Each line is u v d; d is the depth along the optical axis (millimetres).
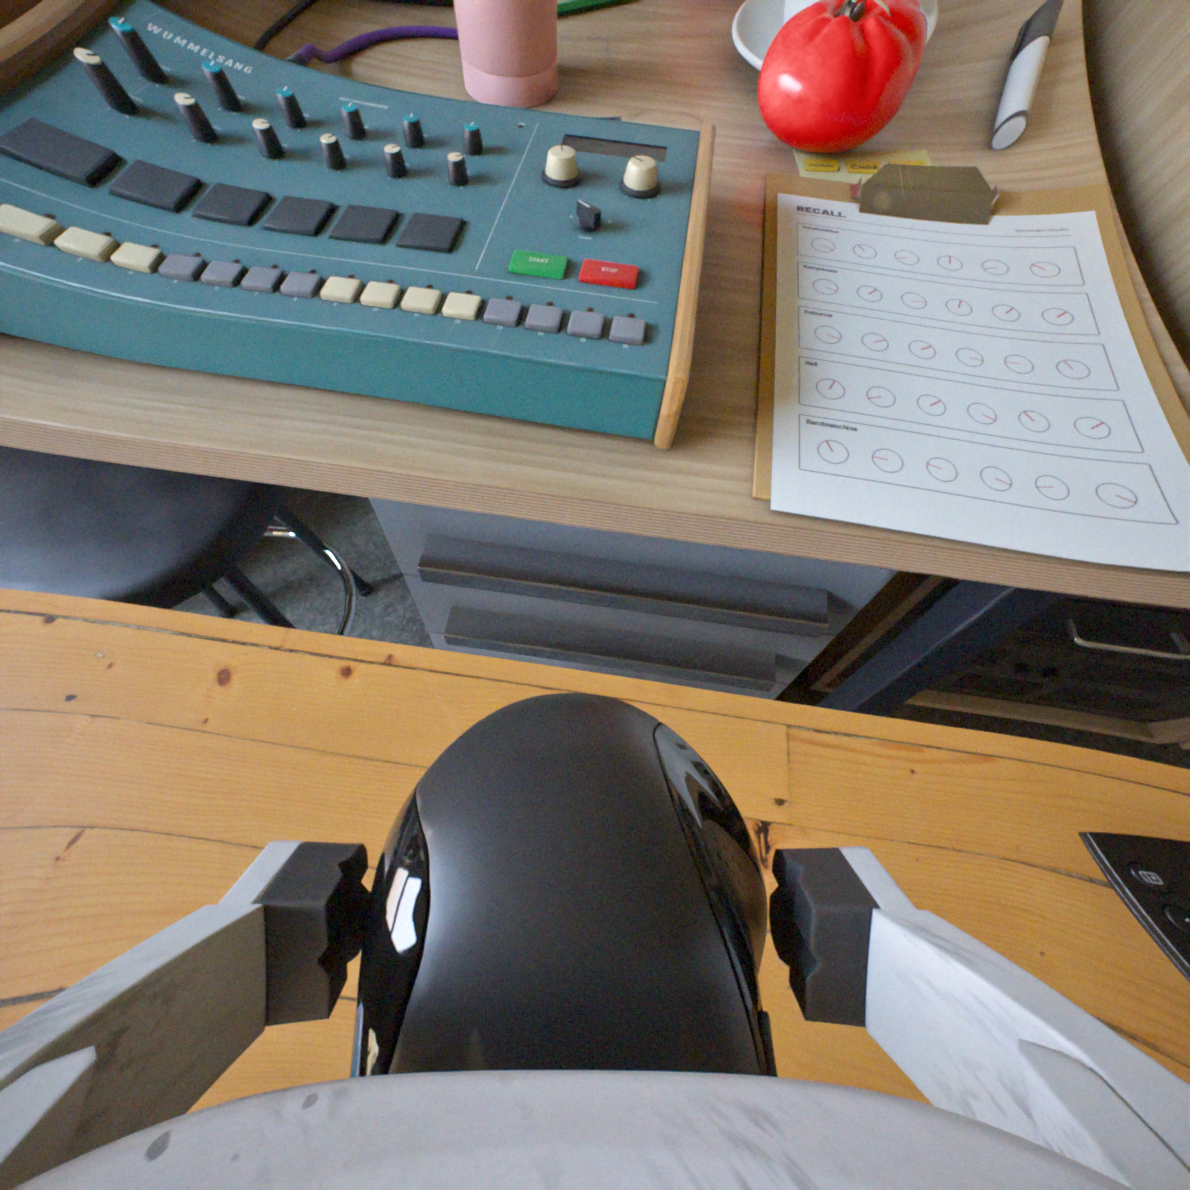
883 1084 240
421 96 417
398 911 83
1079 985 261
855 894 87
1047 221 445
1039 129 506
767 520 311
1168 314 448
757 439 334
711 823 96
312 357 317
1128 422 350
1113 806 294
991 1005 73
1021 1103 73
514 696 308
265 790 282
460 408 332
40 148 344
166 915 257
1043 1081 64
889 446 335
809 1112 50
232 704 301
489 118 407
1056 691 929
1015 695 963
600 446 332
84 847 269
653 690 313
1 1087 66
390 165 360
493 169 376
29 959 253
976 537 307
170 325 314
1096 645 729
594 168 381
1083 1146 63
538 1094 50
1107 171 537
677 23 602
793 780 293
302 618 1099
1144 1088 67
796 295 397
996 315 396
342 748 293
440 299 311
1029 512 316
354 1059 79
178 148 367
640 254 337
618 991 76
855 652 867
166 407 334
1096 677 872
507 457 325
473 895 81
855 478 323
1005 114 495
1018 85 505
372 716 301
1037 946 265
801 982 88
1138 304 399
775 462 326
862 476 323
